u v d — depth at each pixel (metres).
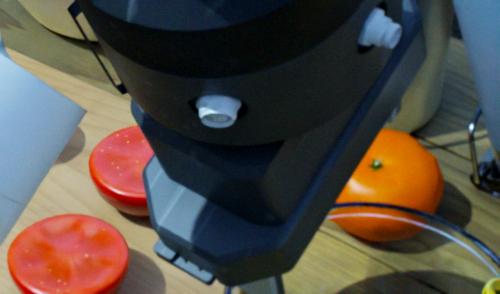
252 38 0.326
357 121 0.431
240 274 0.432
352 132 0.430
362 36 0.353
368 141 0.446
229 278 0.434
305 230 0.431
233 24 0.320
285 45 0.333
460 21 0.749
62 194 0.805
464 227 0.788
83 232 0.735
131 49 0.345
